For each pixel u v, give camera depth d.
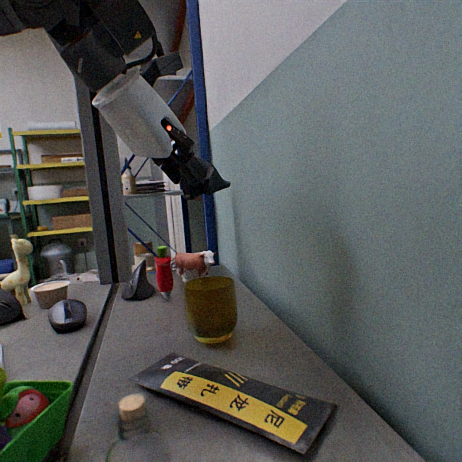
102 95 0.455
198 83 1.208
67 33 0.423
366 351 0.415
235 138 0.898
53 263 4.140
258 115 0.706
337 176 0.438
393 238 0.348
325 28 0.430
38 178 4.338
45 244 4.446
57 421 0.326
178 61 0.489
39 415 0.295
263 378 0.419
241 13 0.745
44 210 4.397
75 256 4.549
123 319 0.647
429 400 0.323
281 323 0.576
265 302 0.790
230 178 0.995
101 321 0.678
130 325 0.615
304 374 0.421
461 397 0.287
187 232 2.148
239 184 0.906
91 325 0.629
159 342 0.538
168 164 0.555
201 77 1.208
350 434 0.318
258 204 0.766
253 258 0.849
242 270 0.968
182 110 1.682
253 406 0.340
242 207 0.900
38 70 4.201
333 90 0.427
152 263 1.847
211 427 0.341
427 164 0.297
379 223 0.367
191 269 0.846
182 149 0.481
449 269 0.286
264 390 0.363
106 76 0.422
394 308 0.358
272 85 0.617
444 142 0.278
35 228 4.361
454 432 0.298
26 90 4.196
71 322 0.607
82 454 0.318
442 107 0.276
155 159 0.543
